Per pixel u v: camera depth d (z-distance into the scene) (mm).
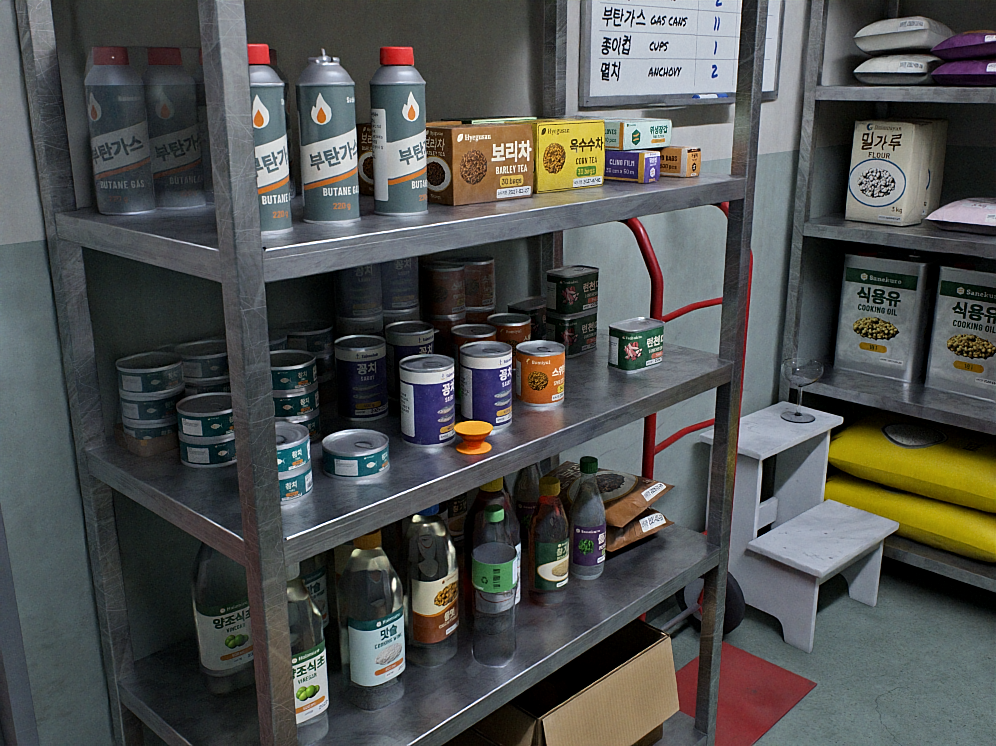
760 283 2705
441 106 1734
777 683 2349
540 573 1605
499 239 1228
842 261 3059
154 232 1084
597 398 1535
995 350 2556
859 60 2871
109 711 1492
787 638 2521
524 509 1779
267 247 991
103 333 1366
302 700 1255
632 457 2410
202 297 1467
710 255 2486
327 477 1238
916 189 2603
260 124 1033
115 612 1408
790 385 2823
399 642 1350
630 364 1657
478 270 1708
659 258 2323
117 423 1408
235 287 970
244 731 1322
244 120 936
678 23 2176
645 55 2112
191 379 1358
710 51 2288
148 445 1302
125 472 1256
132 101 1178
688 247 2405
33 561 1358
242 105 931
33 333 1296
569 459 2222
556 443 1398
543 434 1383
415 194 1199
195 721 1342
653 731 1904
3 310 1263
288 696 1122
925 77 2542
